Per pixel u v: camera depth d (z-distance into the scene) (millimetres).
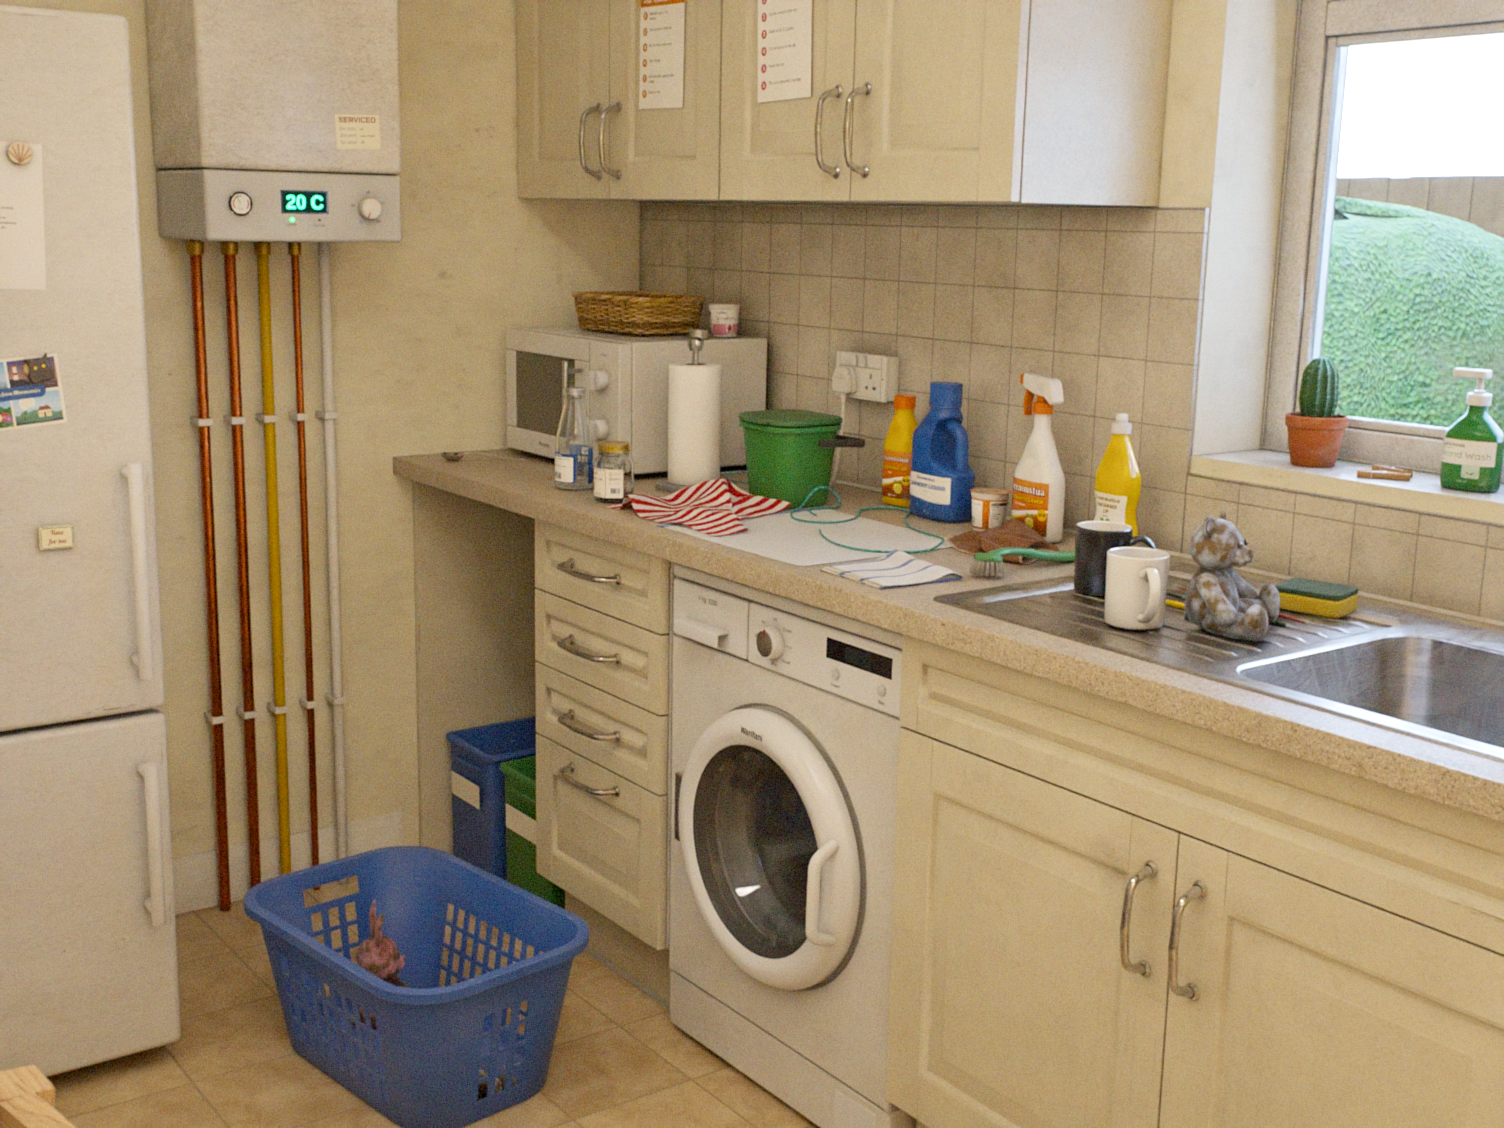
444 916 3078
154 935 2803
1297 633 2204
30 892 2672
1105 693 2010
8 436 2535
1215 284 2607
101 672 2676
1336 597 2271
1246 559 2171
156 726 2743
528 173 3593
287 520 3473
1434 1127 1760
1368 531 2399
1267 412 2726
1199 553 2175
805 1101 2702
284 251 3372
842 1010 2594
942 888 2355
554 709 3209
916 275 3104
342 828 3611
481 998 2626
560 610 3145
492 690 3802
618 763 3030
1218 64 2535
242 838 3537
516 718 3852
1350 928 1815
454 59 3512
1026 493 2766
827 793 2519
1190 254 2599
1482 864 1688
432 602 3676
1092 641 2107
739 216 3525
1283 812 1871
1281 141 2639
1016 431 2938
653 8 3150
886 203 3057
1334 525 2442
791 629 2592
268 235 3068
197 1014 3049
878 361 3162
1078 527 2389
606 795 3036
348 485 3538
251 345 3366
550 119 3499
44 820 2665
